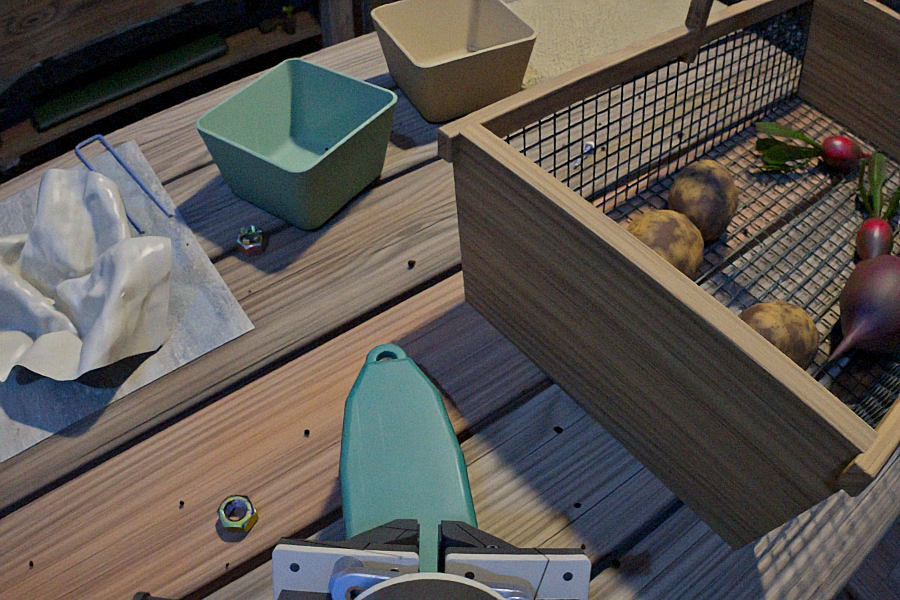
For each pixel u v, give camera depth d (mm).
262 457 392
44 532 352
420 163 564
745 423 305
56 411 403
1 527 351
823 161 570
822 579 345
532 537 365
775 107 637
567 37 683
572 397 420
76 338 422
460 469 319
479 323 458
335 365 434
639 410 370
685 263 428
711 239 491
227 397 417
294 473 386
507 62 564
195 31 1848
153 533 358
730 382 301
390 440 327
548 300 389
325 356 438
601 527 369
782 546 359
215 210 522
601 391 391
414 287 479
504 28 598
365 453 322
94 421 401
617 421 393
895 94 558
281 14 2002
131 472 381
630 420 381
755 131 601
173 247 495
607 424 403
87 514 362
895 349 411
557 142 582
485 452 398
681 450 356
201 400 417
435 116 582
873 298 403
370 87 511
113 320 389
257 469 387
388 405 339
